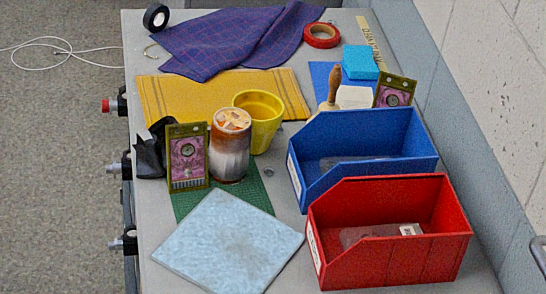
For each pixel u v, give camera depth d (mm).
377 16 2115
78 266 2658
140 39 1938
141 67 1861
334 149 1681
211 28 1980
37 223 2771
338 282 1444
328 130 1644
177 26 1984
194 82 1825
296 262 1495
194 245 1488
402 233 1525
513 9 1429
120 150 3067
